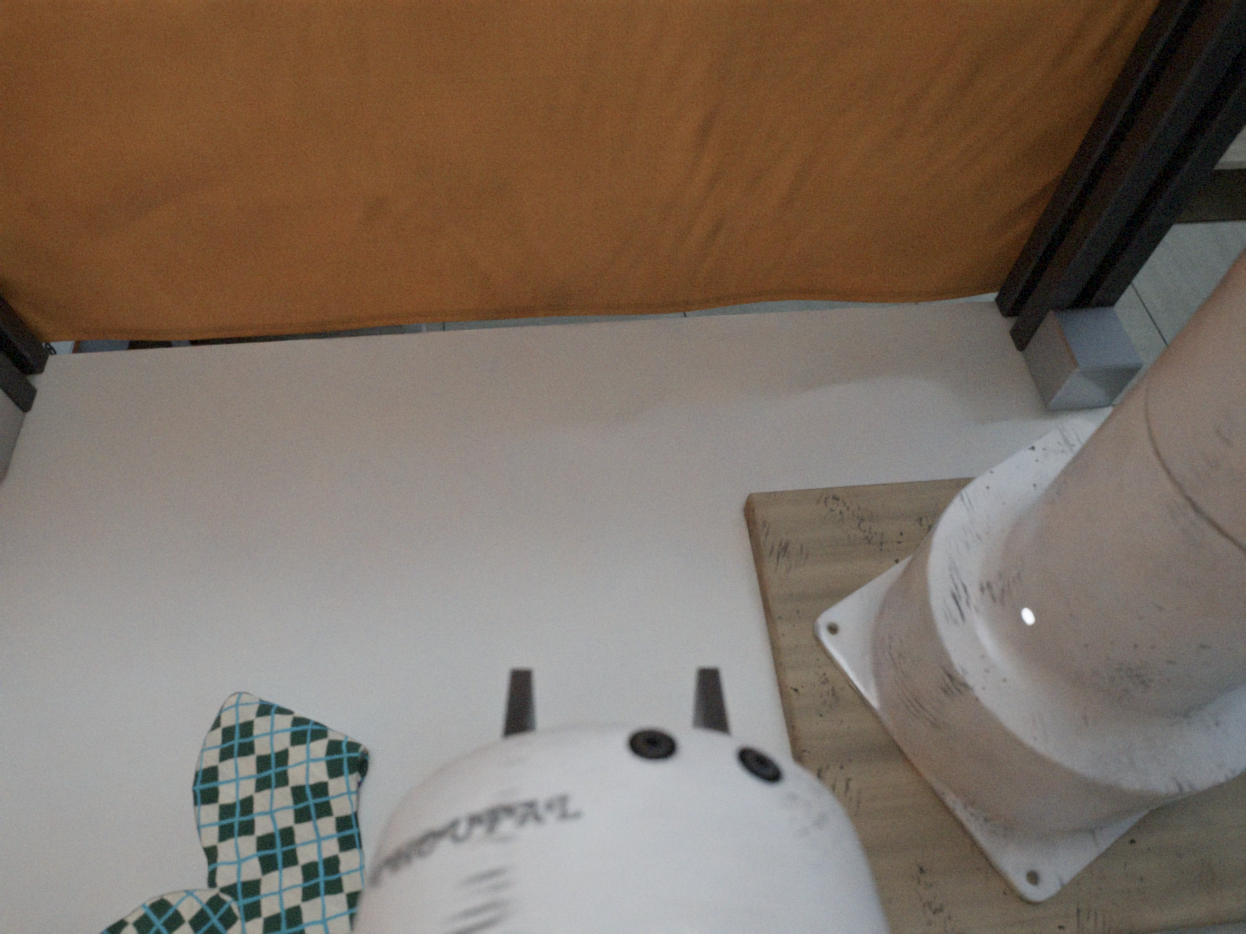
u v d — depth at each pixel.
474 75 0.348
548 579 0.390
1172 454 0.199
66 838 0.327
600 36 0.338
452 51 0.338
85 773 0.340
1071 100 0.382
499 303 0.462
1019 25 0.347
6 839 0.326
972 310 0.484
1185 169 0.367
